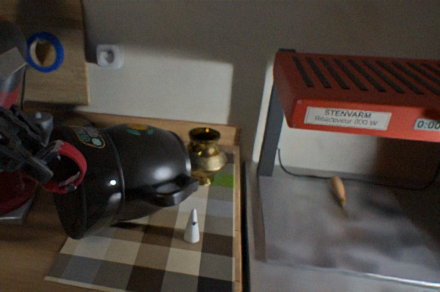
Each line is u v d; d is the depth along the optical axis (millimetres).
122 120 1160
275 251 793
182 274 670
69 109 1209
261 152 1048
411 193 1007
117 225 789
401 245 811
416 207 952
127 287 643
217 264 692
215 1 962
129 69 1100
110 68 1068
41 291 638
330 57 855
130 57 1082
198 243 741
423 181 1060
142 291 636
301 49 973
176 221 801
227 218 811
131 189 686
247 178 1071
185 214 823
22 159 471
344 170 1107
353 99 612
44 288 643
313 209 923
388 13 893
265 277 745
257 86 1043
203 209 839
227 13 969
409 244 814
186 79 1077
